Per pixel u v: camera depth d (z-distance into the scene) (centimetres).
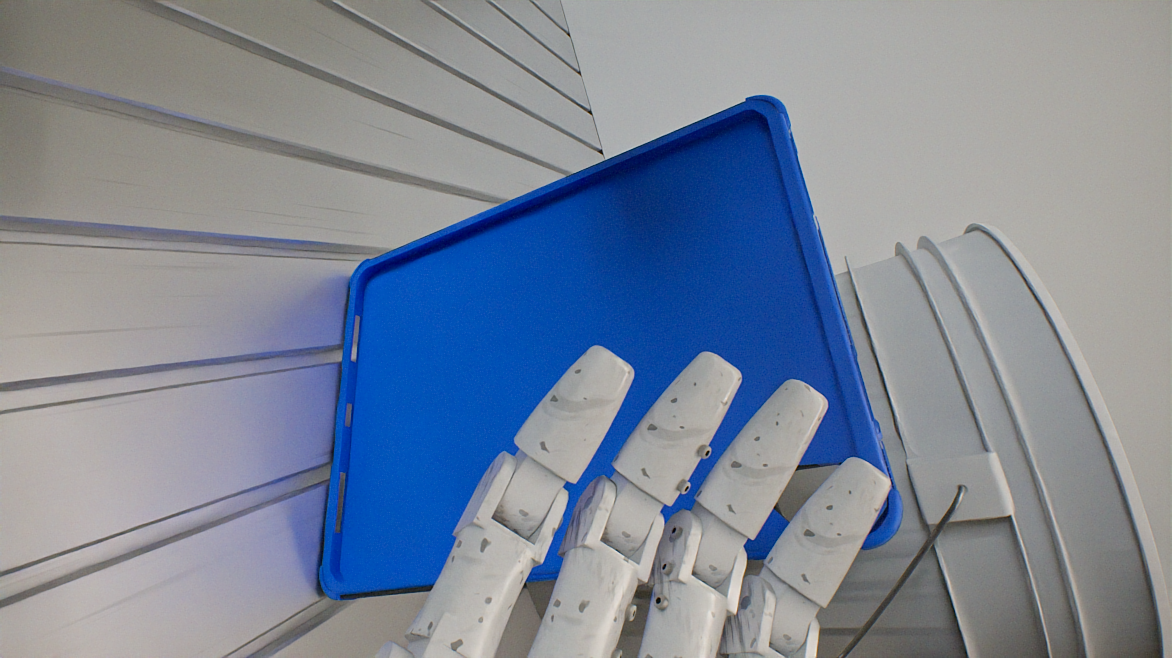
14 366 21.3
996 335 32.5
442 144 50.4
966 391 31.8
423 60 51.3
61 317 22.9
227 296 29.3
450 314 32.4
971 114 70.0
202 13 32.4
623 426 25.0
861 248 75.7
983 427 30.5
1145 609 29.1
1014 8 67.8
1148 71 63.3
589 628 10.0
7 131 23.0
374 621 31.8
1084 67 65.5
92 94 26.3
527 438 10.7
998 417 31.0
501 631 9.5
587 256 29.1
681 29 83.6
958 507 30.3
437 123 52.2
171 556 24.1
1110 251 65.5
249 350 29.5
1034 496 30.0
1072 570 29.6
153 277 26.4
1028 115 67.8
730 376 11.6
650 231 27.8
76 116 25.3
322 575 29.3
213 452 26.7
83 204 24.7
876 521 18.7
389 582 27.2
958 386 32.4
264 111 34.4
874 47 73.8
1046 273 67.9
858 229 75.7
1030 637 32.0
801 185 23.9
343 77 41.5
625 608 10.6
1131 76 63.9
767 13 78.7
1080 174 66.2
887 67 73.3
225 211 30.4
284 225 33.5
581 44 89.9
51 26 25.4
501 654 39.9
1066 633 31.2
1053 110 66.8
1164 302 63.8
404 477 30.0
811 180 77.7
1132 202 64.5
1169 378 64.0
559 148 74.1
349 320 35.2
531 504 10.6
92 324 23.8
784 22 77.9
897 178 73.6
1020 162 68.4
